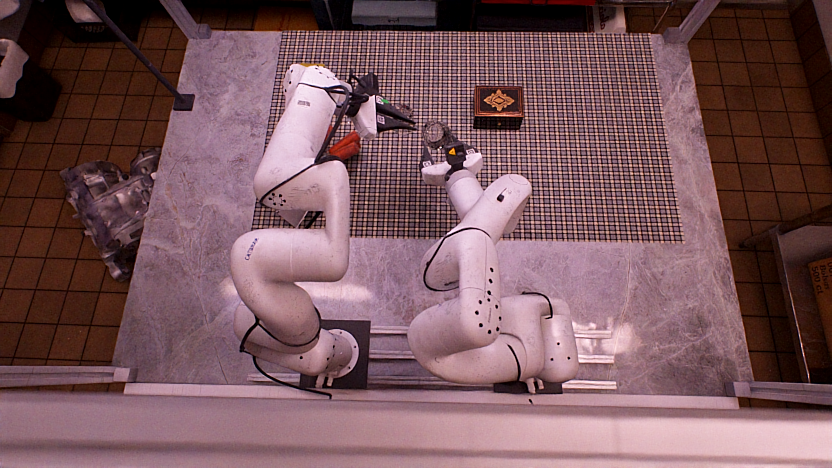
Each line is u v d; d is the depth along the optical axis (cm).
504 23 198.5
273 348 76.3
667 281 120.8
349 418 15.8
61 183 219.6
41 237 210.7
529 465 16.1
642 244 124.2
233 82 143.2
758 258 202.7
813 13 229.4
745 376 112.8
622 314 118.1
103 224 184.9
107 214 186.0
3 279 204.5
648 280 120.9
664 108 137.9
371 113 97.6
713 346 115.2
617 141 134.4
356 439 15.6
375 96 101.1
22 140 227.6
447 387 113.0
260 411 15.9
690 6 248.4
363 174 132.1
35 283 203.7
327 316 119.1
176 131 137.8
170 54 243.4
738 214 209.5
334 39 148.0
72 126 229.8
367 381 111.8
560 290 120.4
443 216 127.5
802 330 168.1
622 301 119.2
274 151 66.4
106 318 198.2
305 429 15.7
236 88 142.5
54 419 15.9
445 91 140.9
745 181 214.8
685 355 114.6
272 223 127.6
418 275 122.3
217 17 251.1
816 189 213.0
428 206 128.6
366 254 124.4
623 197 128.6
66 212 214.6
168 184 132.1
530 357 75.6
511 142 134.8
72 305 200.2
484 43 146.6
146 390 114.0
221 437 15.7
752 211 209.9
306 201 64.7
